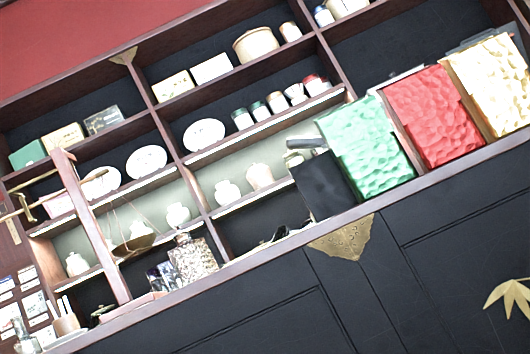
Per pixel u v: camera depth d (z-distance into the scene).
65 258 3.081
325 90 2.898
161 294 1.194
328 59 2.911
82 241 3.087
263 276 1.113
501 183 1.103
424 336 1.073
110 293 3.034
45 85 2.936
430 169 1.144
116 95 3.192
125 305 1.141
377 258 1.101
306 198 1.251
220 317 1.108
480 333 1.073
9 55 3.288
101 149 3.079
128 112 3.172
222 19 3.081
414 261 1.101
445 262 1.096
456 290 1.087
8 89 3.258
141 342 1.113
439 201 1.107
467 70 1.163
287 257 1.114
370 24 3.083
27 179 3.022
